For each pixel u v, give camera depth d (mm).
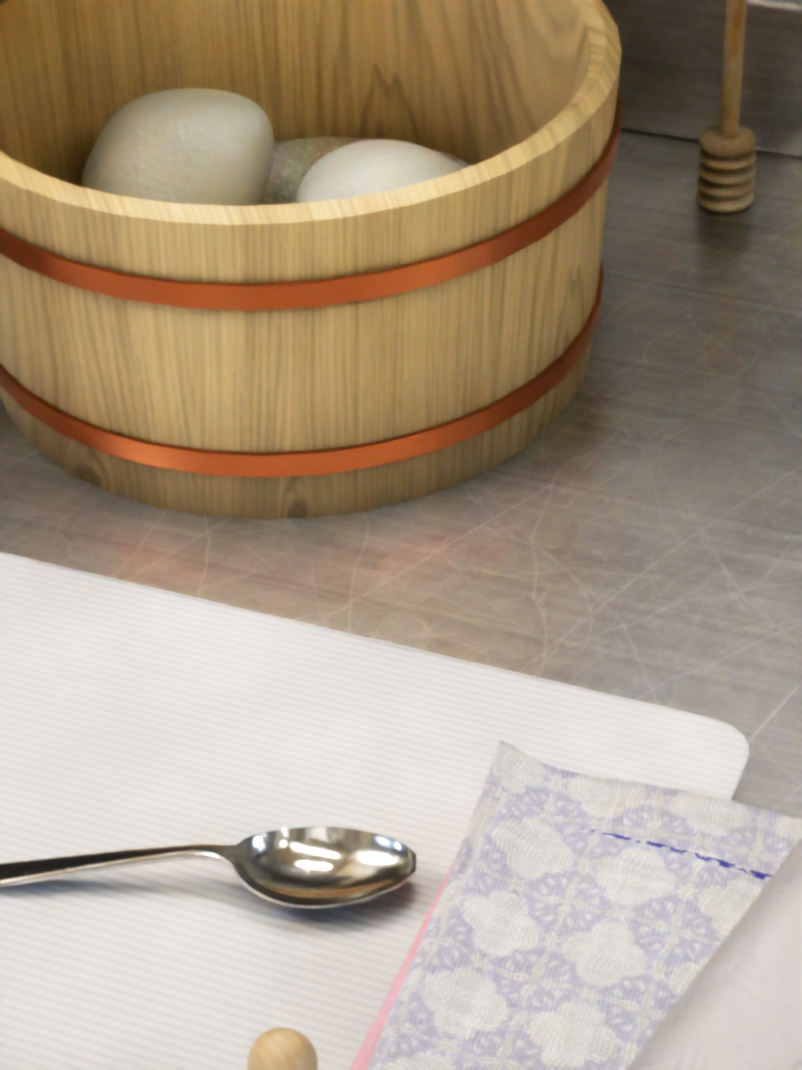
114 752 654
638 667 680
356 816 632
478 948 579
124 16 830
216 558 725
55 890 614
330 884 609
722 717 662
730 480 748
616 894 595
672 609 700
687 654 684
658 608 700
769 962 245
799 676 675
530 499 743
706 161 867
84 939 600
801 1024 239
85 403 732
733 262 849
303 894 606
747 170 870
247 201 781
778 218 872
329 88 861
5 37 791
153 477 738
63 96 823
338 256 680
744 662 680
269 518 739
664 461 757
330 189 746
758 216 873
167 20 839
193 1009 581
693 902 593
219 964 593
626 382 792
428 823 629
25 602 706
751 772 645
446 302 703
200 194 773
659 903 592
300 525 737
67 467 760
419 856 620
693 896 595
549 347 749
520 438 759
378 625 698
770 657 682
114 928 603
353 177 743
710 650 685
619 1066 554
